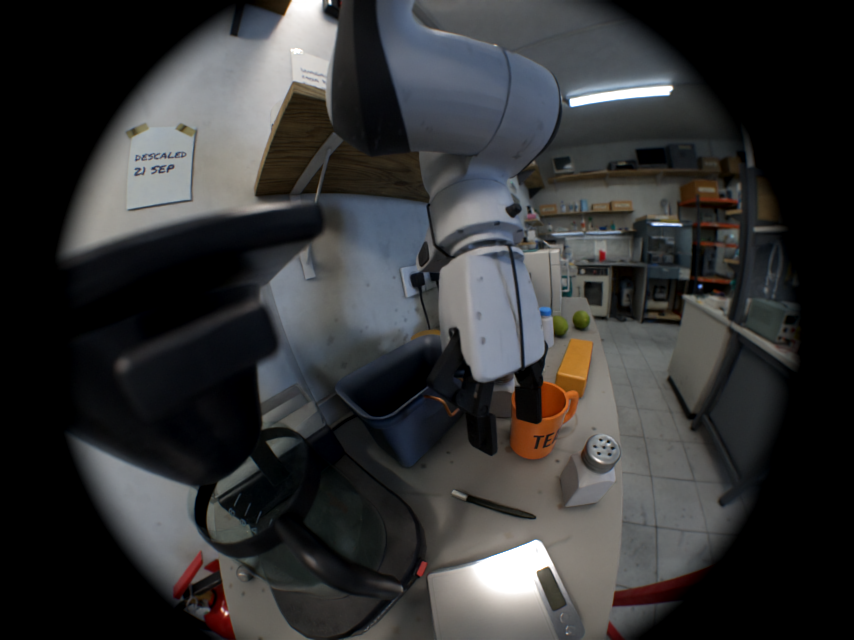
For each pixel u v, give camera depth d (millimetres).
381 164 286
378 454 295
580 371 309
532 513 156
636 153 1348
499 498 188
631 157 1489
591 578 64
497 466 235
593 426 237
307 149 179
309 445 123
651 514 353
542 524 139
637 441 730
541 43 472
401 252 536
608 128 1292
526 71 56
